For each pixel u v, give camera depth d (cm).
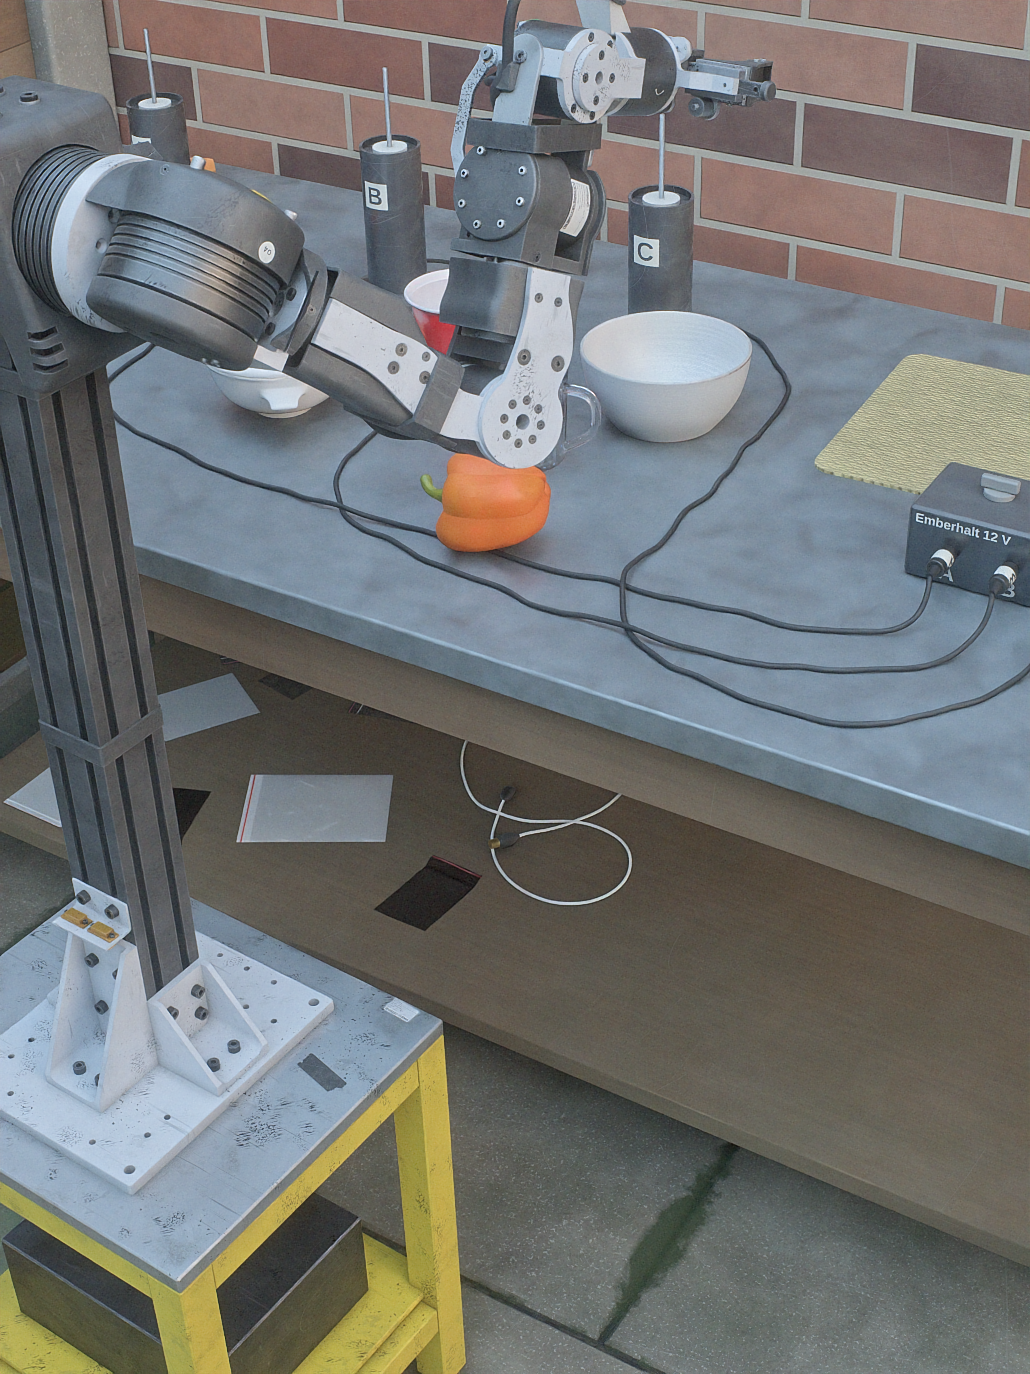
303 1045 158.6
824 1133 187.3
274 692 250.6
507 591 152.1
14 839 257.1
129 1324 163.4
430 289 173.9
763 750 135.4
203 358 114.2
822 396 178.9
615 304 196.9
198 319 108.3
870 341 188.3
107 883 146.7
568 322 122.0
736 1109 190.1
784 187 200.6
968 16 181.5
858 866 141.5
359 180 229.5
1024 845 127.5
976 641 145.3
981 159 187.9
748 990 203.7
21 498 129.1
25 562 133.6
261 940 169.1
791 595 151.2
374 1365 172.7
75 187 111.5
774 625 147.6
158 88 238.8
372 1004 162.3
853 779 132.4
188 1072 153.7
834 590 151.6
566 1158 209.8
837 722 136.7
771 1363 187.7
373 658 158.0
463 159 121.2
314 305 113.3
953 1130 187.1
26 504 129.0
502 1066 221.3
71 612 132.1
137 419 178.8
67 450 127.2
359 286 115.3
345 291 115.0
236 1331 162.4
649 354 179.0
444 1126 166.8
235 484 168.1
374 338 116.0
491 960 208.5
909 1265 196.8
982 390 178.5
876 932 210.4
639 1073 194.4
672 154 205.6
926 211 193.6
